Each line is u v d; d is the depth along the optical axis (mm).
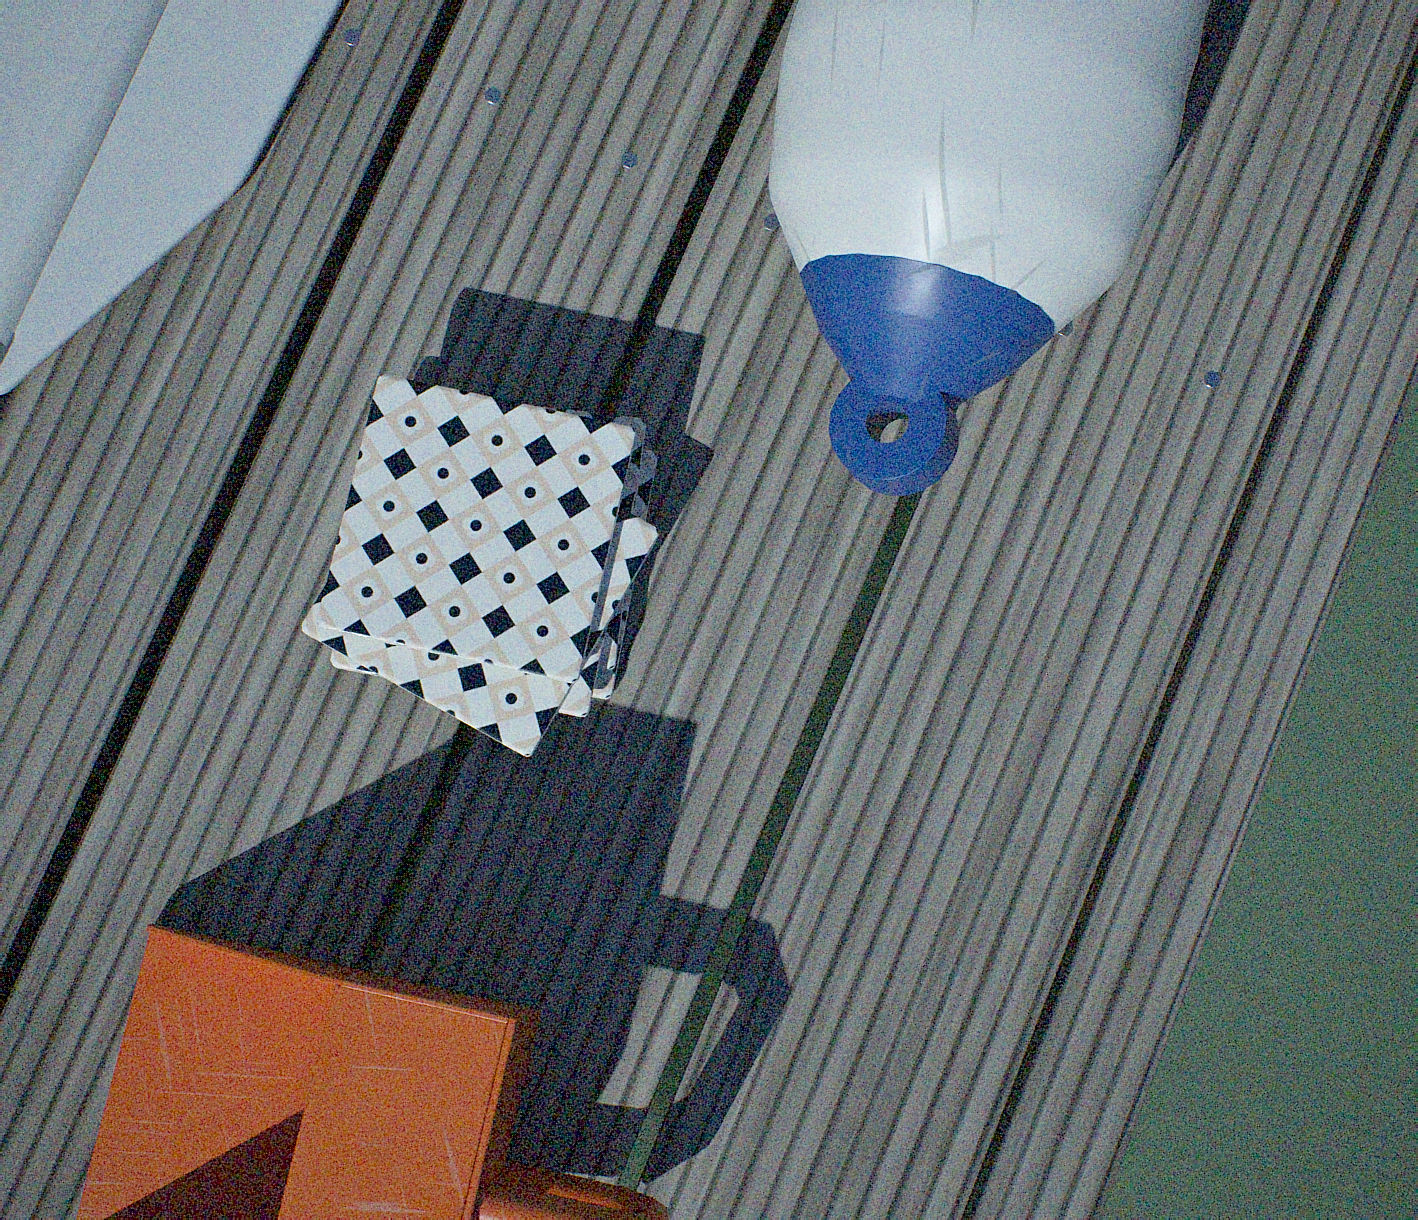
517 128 903
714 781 864
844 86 773
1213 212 897
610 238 896
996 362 795
